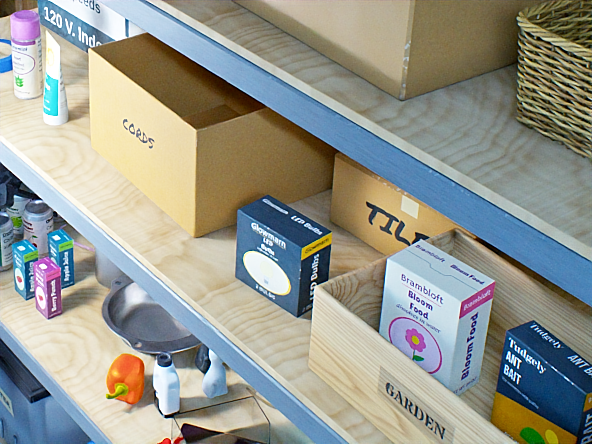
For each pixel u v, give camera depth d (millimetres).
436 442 1511
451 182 1309
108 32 2490
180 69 2284
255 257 1848
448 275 1603
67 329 2522
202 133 1909
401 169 1368
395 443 1586
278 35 1595
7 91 2454
